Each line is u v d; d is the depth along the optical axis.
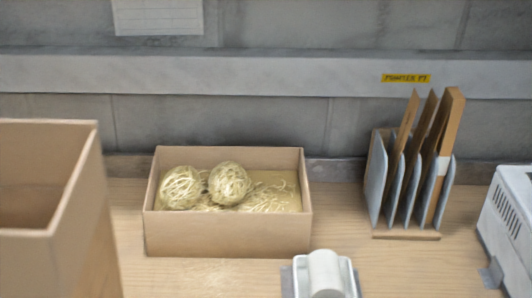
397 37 1.089
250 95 1.177
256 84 1.105
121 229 1.145
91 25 1.103
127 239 1.121
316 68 1.080
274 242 1.047
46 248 0.500
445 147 1.029
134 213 1.185
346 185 1.258
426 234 1.107
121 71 1.102
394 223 1.134
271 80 1.099
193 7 1.069
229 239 1.046
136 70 1.099
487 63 1.058
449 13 1.057
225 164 1.153
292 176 1.189
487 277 1.023
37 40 1.127
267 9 1.068
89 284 0.630
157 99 1.193
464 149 1.231
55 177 0.692
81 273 0.598
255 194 1.140
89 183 0.621
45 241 0.495
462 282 1.021
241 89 1.113
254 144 1.248
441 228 1.140
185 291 1.009
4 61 1.101
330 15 1.070
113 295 0.749
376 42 1.097
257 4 1.064
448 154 1.037
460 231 1.132
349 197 1.223
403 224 1.127
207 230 1.035
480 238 1.090
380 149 1.077
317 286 0.924
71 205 0.557
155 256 1.077
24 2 1.083
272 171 1.204
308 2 1.058
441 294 0.999
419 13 1.060
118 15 1.085
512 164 1.217
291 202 1.119
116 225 1.155
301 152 1.163
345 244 1.104
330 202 1.210
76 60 1.093
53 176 0.691
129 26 1.097
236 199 1.092
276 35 1.098
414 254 1.080
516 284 0.943
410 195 1.084
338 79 1.091
